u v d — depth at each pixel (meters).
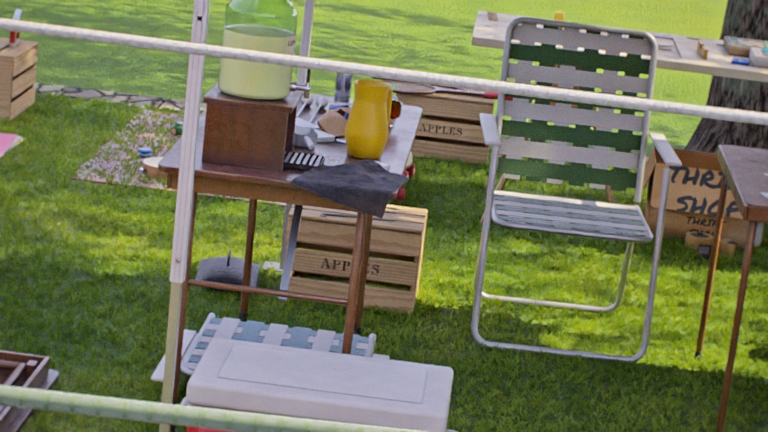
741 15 12.196
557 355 6.423
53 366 5.776
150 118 9.274
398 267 6.650
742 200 5.639
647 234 6.390
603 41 6.757
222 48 1.093
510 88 1.084
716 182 8.027
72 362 5.807
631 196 8.778
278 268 7.048
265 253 7.171
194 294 6.589
